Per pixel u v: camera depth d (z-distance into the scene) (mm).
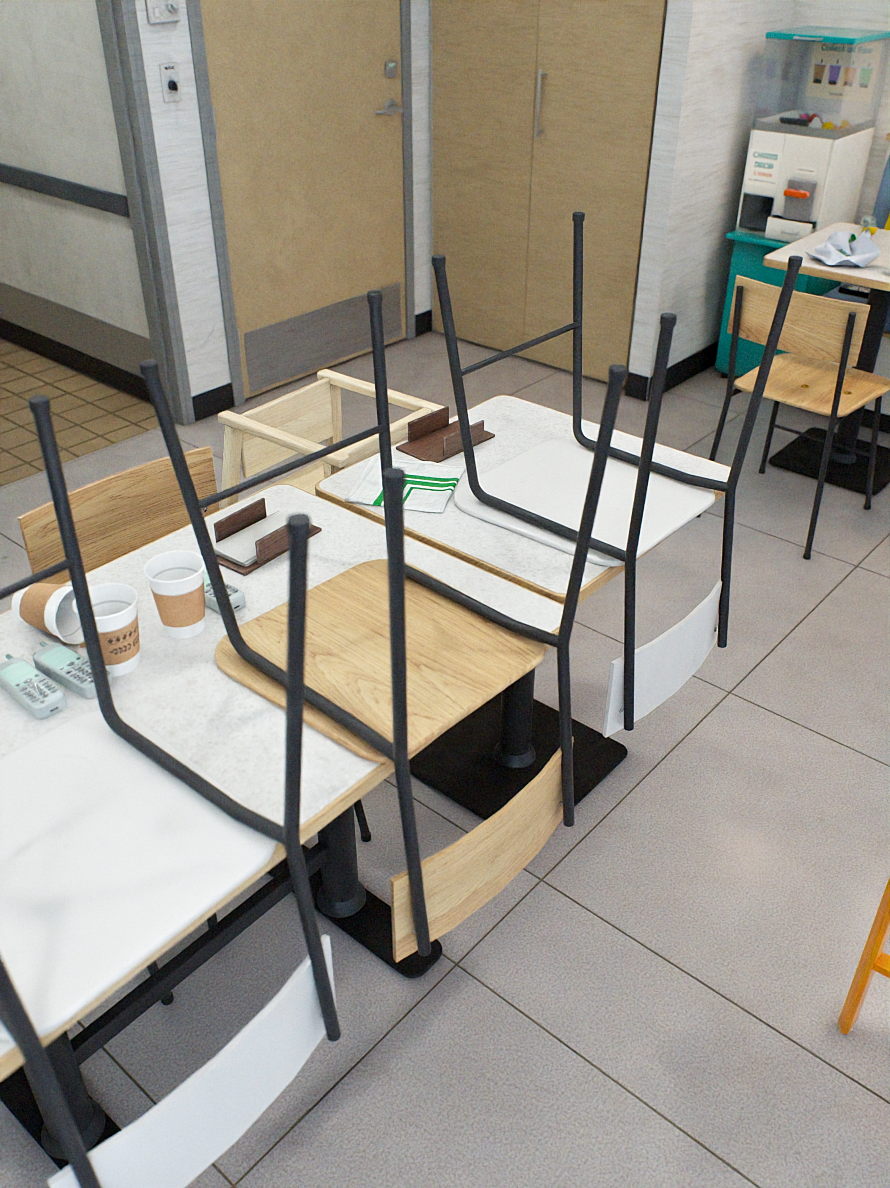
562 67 3869
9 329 4715
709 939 2002
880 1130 1689
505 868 1567
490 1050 1806
